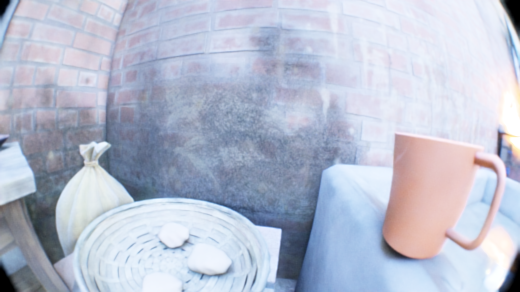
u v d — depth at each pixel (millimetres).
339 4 465
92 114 599
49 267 75
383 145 503
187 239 388
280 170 567
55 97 371
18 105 175
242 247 363
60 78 376
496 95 281
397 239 115
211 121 587
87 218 332
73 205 312
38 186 285
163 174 650
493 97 297
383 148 504
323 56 505
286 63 524
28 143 245
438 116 439
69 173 468
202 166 613
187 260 313
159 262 287
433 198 87
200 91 582
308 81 520
